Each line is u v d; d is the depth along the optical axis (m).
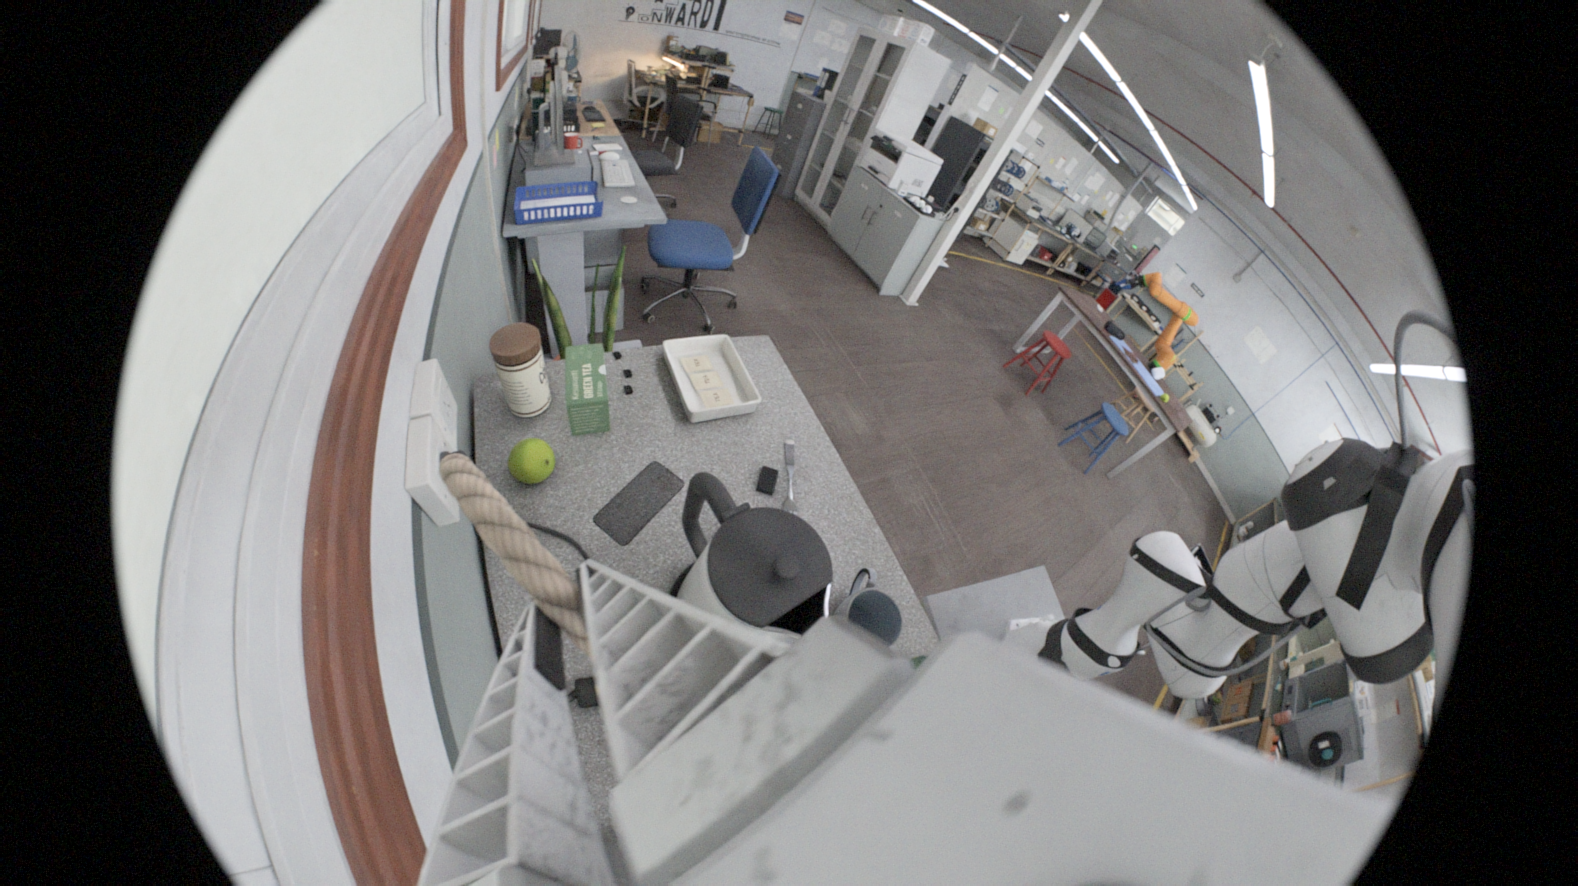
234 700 0.060
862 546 0.667
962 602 0.731
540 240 1.200
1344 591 0.136
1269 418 3.100
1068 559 2.171
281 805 0.056
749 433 0.712
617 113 3.971
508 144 1.228
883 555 0.671
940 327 3.032
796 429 0.750
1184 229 3.348
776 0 3.177
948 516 2.014
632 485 0.594
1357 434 2.003
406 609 0.240
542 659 0.065
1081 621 0.564
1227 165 1.981
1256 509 3.415
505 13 0.830
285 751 0.073
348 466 0.176
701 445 0.669
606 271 1.845
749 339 0.840
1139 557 0.460
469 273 0.638
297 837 0.055
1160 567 0.425
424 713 0.211
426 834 0.142
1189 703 1.729
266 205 0.088
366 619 0.161
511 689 0.058
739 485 0.653
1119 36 1.221
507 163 1.240
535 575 0.078
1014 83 5.091
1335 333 2.011
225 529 0.080
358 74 0.129
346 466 0.173
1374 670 0.101
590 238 1.979
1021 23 2.316
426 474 0.299
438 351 0.434
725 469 0.660
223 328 0.078
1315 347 2.314
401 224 0.267
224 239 0.061
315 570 0.129
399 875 0.090
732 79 4.145
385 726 0.141
